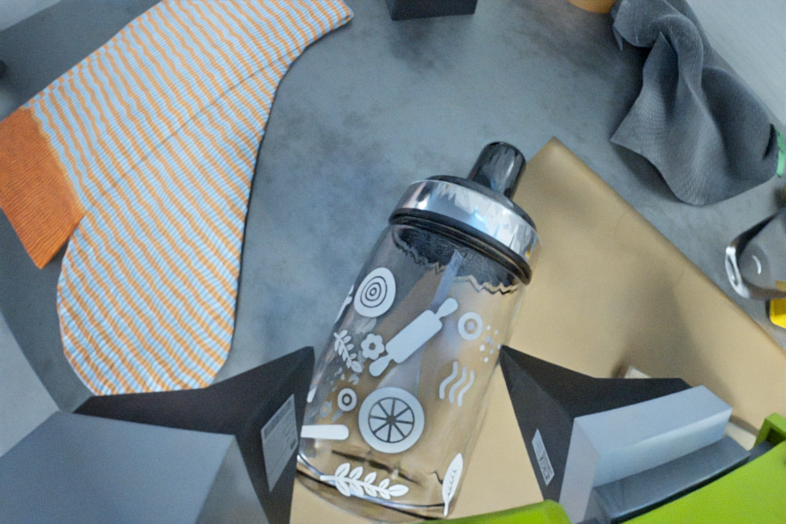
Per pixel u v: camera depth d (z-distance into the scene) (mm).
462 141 204
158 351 87
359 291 105
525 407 92
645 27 315
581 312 196
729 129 302
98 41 104
